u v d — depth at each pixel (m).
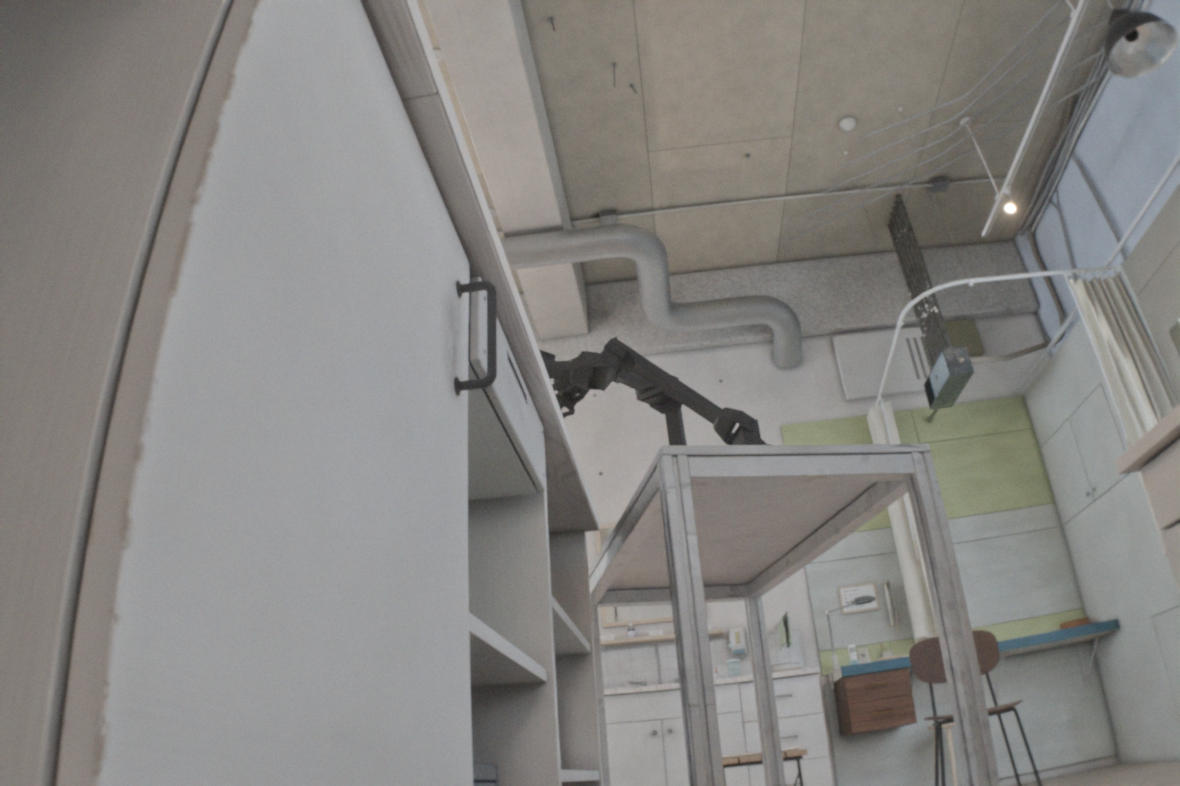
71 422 0.263
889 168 5.015
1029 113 4.549
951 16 3.897
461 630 0.649
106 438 0.267
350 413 0.467
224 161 0.337
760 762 2.682
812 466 1.260
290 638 0.352
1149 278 3.560
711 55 4.147
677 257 5.799
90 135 0.341
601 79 4.268
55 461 0.257
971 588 4.712
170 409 0.280
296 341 0.401
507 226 4.672
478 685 1.082
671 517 1.182
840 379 5.514
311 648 0.372
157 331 0.282
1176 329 3.377
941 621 1.187
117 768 0.216
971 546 4.833
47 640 0.225
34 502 0.250
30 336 0.286
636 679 4.758
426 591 0.570
